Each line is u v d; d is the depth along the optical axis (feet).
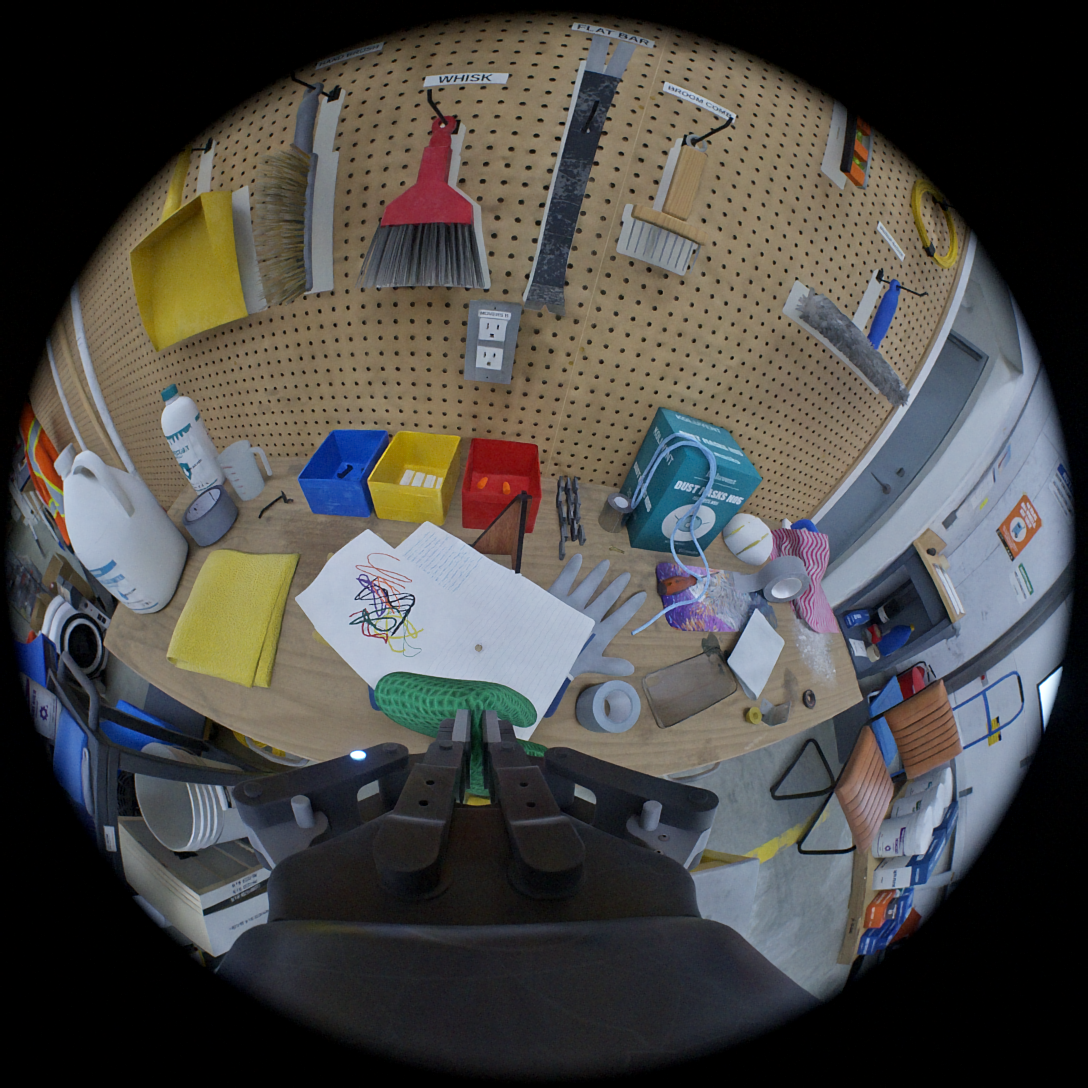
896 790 2.459
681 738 1.031
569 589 1.360
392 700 0.522
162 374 0.820
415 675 0.588
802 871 1.948
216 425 1.288
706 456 1.145
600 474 1.876
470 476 1.644
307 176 0.348
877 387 0.990
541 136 0.462
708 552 1.725
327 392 1.322
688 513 1.332
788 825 2.587
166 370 0.818
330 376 1.253
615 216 0.755
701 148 0.378
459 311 1.097
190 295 0.507
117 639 0.545
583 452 1.746
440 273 0.821
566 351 1.272
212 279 0.519
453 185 0.627
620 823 0.213
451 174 0.583
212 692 0.715
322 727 0.817
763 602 1.549
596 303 1.082
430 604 1.166
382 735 0.865
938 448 1.949
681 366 1.296
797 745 3.498
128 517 0.533
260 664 0.841
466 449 1.711
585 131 0.391
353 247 0.765
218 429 1.316
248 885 0.717
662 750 0.995
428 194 0.572
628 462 1.799
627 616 1.305
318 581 1.142
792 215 0.528
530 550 1.484
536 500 1.362
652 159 0.509
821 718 1.119
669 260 0.827
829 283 0.733
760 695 1.186
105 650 1.501
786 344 1.088
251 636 0.881
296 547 1.225
